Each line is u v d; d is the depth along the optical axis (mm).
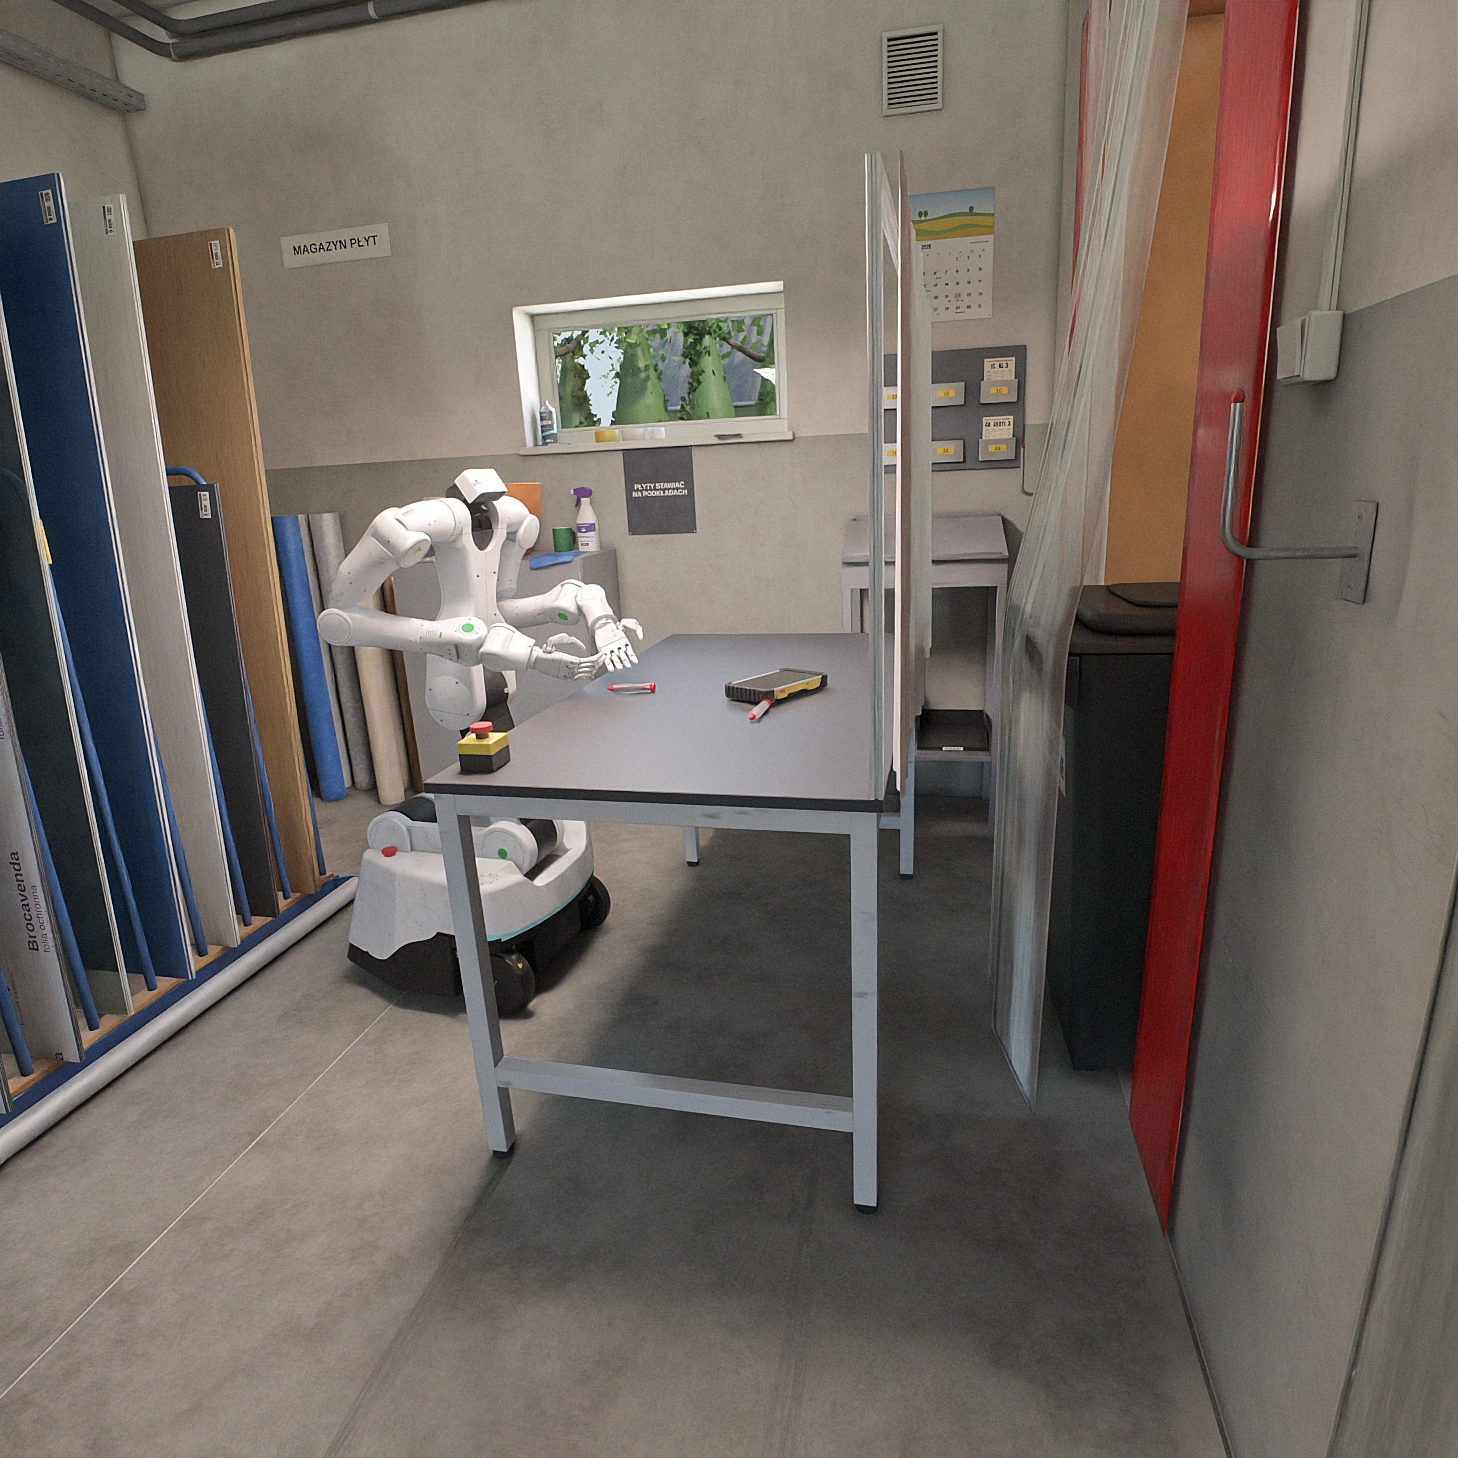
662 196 3231
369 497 3813
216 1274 1536
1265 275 1102
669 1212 1633
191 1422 1282
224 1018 2314
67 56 3304
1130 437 2650
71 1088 1952
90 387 2057
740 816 1439
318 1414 1289
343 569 1981
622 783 1498
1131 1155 1710
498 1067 1720
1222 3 2257
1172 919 1494
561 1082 1687
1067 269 2824
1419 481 776
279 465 3860
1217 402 1289
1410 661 789
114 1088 2048
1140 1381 1281
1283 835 1070
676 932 2655
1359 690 884
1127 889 1758
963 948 2487
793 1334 1385
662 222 3256
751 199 3172
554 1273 1515
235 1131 1892
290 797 2799
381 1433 1259
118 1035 2201
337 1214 1660
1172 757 1511
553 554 3457
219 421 2571
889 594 3469
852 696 2003
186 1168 1790
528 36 3169
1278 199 1058
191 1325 1439
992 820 3174
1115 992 1840
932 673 3521
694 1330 1400
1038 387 3151
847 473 3373
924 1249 1527
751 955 2507
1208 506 1329
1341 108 896
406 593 3461
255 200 3549
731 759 1598
